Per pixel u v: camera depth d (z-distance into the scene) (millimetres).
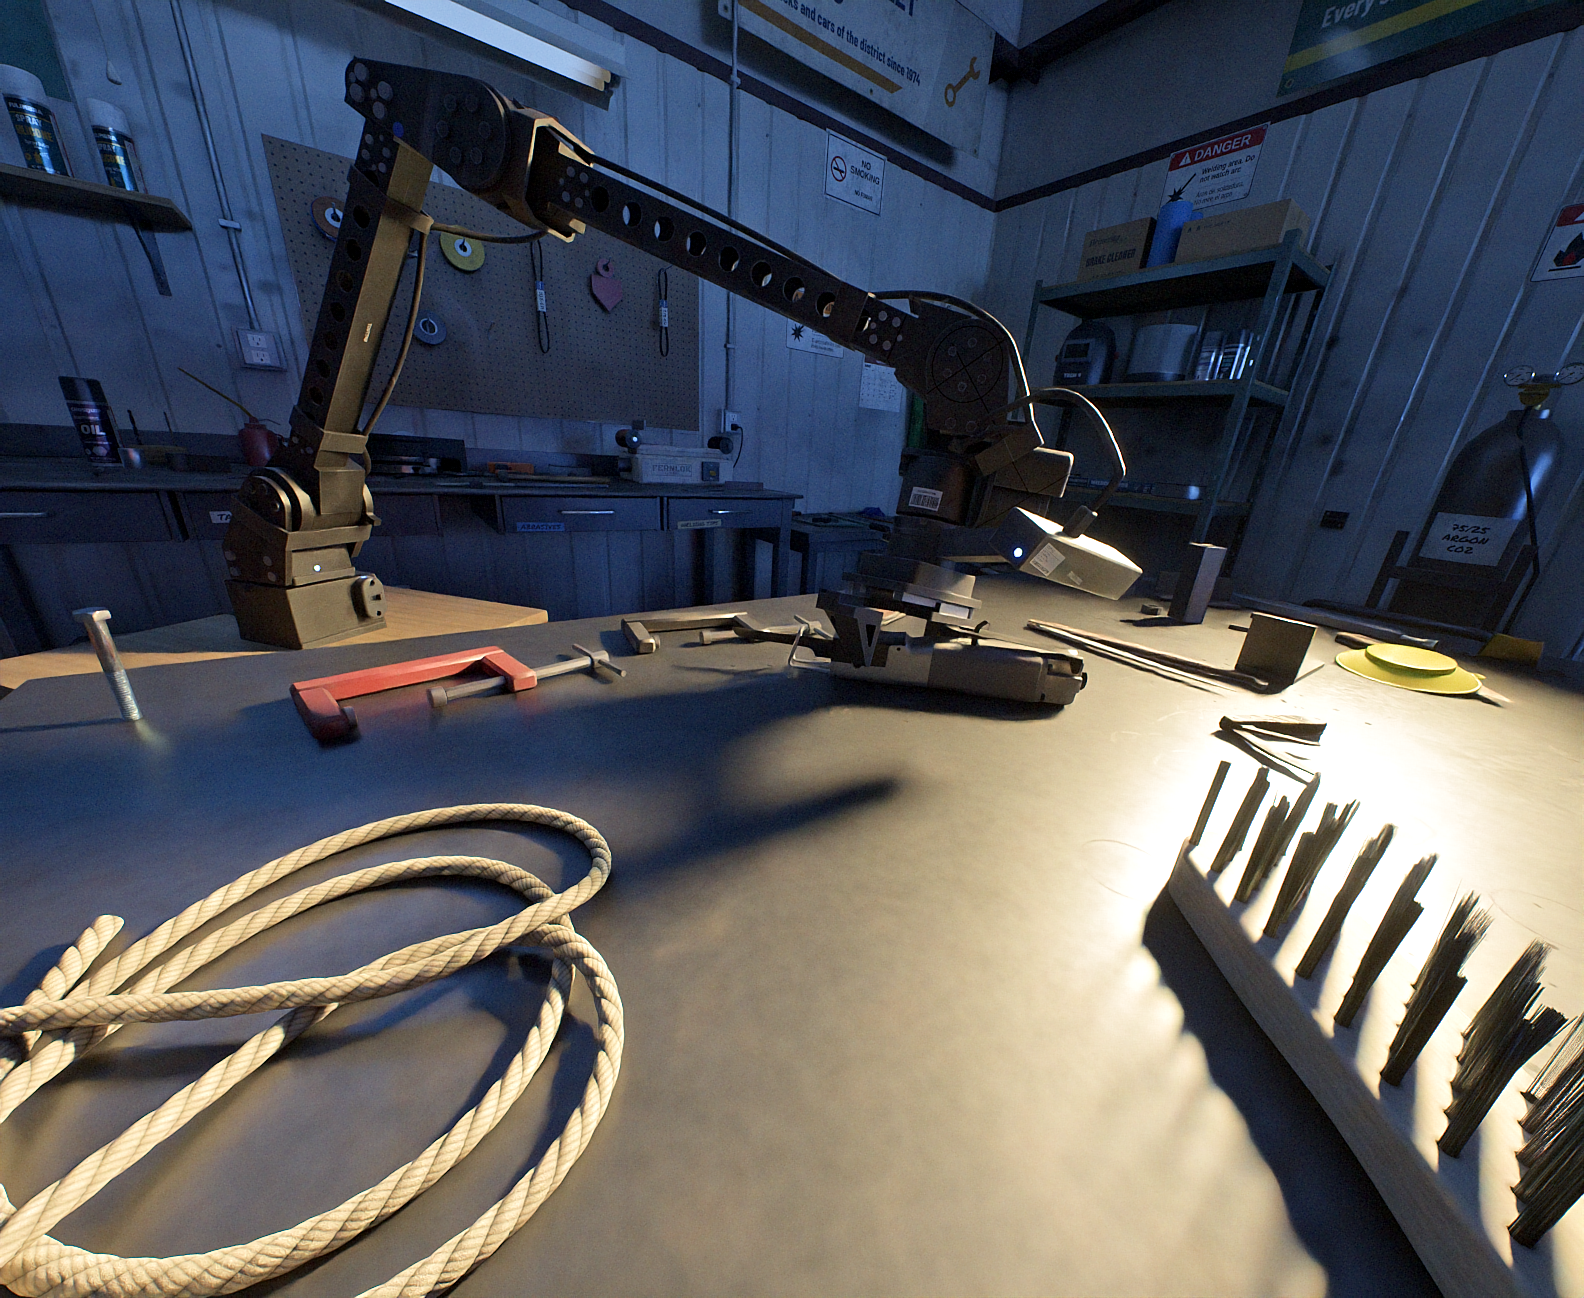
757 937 223
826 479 3029
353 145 1651
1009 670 445
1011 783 344
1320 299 2103
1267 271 2059
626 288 2161
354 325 494
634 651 509
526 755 335
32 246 1398
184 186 1499
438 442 1717
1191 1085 181
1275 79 2256
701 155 2192
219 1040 173
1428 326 1925
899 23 2458
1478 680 567
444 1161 143
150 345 1555
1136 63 2618
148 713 349
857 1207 146
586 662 455
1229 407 2373
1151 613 781
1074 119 2862
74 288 1451
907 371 417
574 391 2171
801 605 698
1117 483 322
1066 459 407
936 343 394
